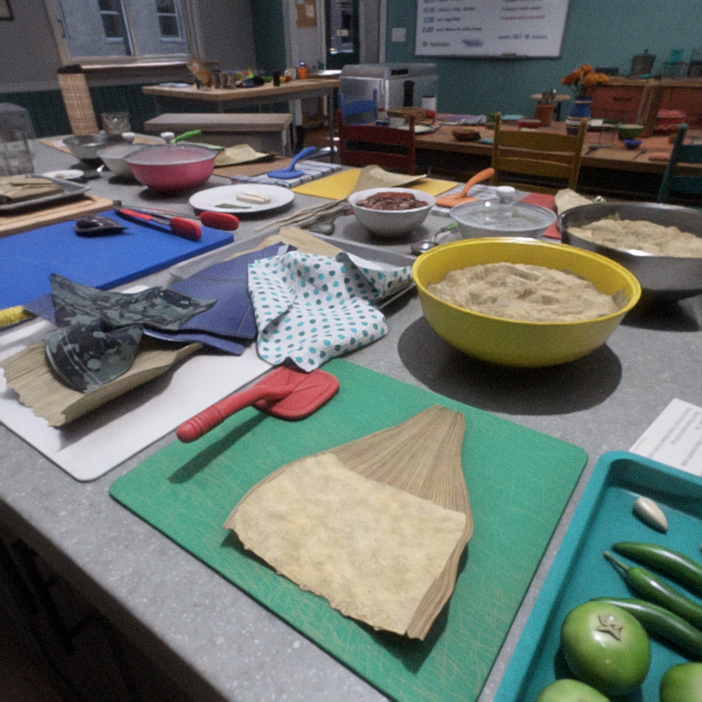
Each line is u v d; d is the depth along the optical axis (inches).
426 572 12.79
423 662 11.66
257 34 261.88
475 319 18.85
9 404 19.89
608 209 30.30
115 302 25.64
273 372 21.03
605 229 29.50
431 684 11.28
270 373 21.04
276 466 16.90
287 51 255.34
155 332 22.79
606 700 9.82
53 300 23.97
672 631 11.78
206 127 134.38
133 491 16.05
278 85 172.74
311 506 15.07
